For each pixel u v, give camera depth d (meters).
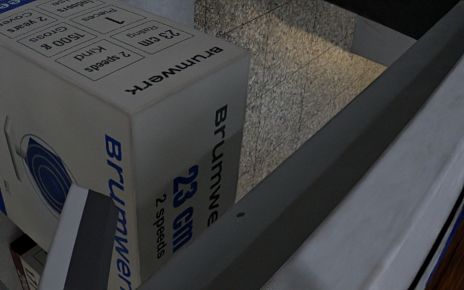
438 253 0.460
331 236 0.151
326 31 1.932
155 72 0.431
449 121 0.202
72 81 0.411
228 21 1.390
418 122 0.200
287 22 1.657
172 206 0.482
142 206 0.441
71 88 0.415
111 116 0.396
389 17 1.004
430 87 0.276
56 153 0.481
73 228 0.074
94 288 0.065
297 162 0.219
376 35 2.103
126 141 0.399
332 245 0.149
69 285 0.064
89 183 0.465
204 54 0.464
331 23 1.939
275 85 1.779
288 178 0.211
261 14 1.509
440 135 0.194
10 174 0.583
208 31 1.338
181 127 0.439
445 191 0.202
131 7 0.545
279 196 0.203
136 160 0.408
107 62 0.439
